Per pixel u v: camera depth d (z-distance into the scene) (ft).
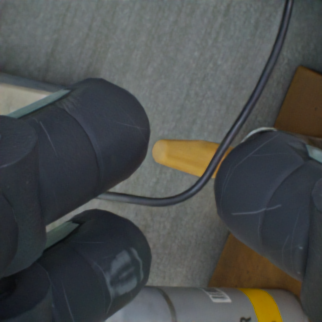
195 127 2.351
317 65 2.531
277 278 2.427
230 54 2.315
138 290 0.440
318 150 0.426
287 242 0.392
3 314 0.371
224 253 2.600
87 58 2.058
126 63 2.130
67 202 0.373
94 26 2.031
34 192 0.354
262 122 2.495
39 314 0.381
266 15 2.332
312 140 2.162
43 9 1.933
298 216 0.388
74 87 0.405
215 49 2.277
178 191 2.414
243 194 0.413
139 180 2.314
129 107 0.399
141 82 2.181
